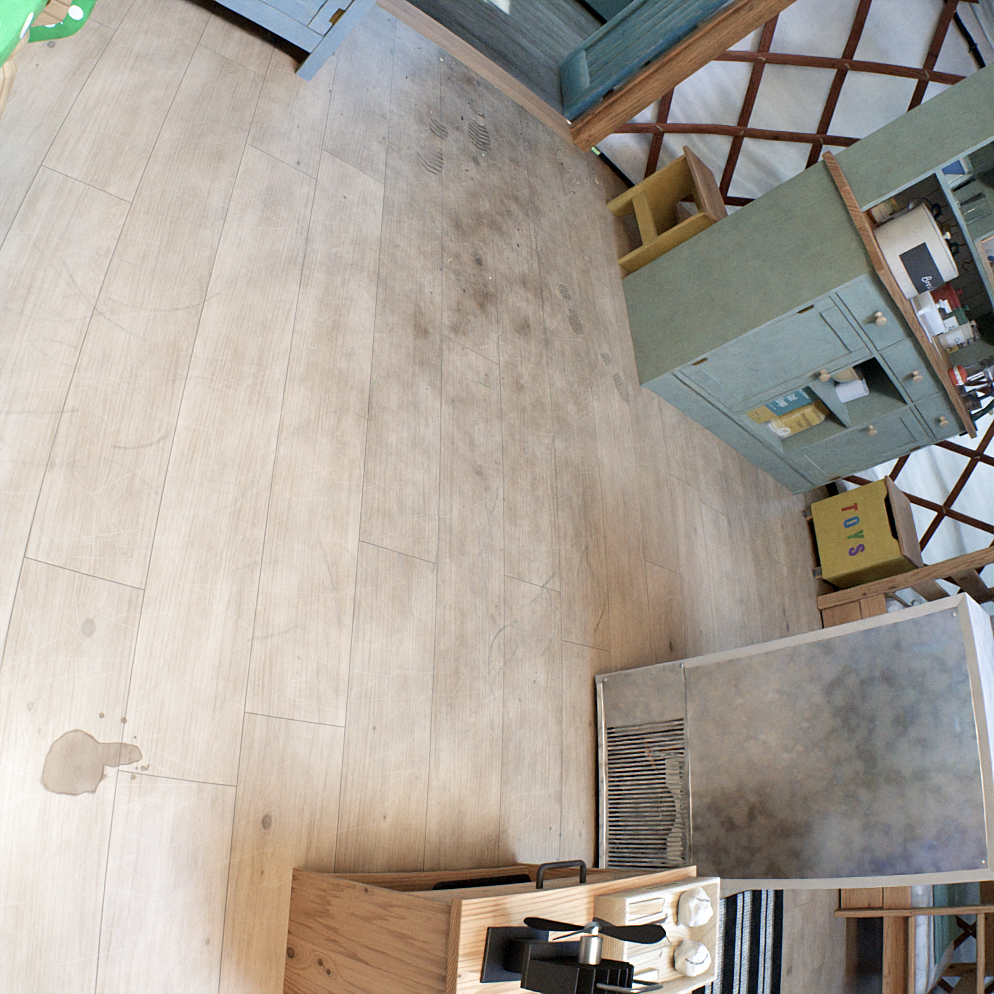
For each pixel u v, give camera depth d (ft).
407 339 5.113
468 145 6.677
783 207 5.950
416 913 2.520
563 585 5.264
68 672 3.034
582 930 1.979
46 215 3.692
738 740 3.955
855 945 6.880
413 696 4.124
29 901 2.554
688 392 7.121
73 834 2.781
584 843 4.552
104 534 3.359
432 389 5.093
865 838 3.057
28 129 3.778
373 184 5.520
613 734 4.774
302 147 5.170
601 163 8.687
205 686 3.408
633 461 6.472
